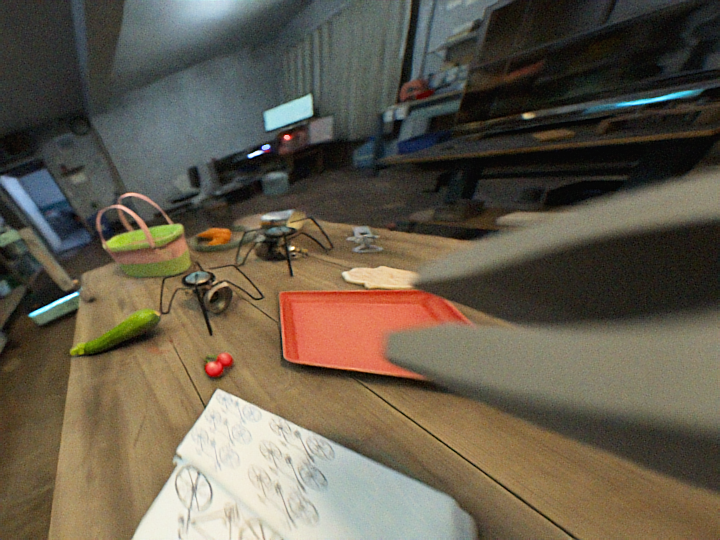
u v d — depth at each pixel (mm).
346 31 2707
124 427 310
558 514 157
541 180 1590
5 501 861
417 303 325
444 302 296
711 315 63
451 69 2136
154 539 201
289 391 284
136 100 3755
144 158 4228
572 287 72
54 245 5195
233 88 3819
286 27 3320
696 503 145
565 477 168
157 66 3150
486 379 61
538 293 77
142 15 2022
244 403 275
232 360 334
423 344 81
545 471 173
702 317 65
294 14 3068
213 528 197
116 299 656
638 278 63
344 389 266
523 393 54
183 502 218
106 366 425
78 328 581
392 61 2467
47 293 2129
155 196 4622
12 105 2786
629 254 60
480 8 1934
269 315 409
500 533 157
